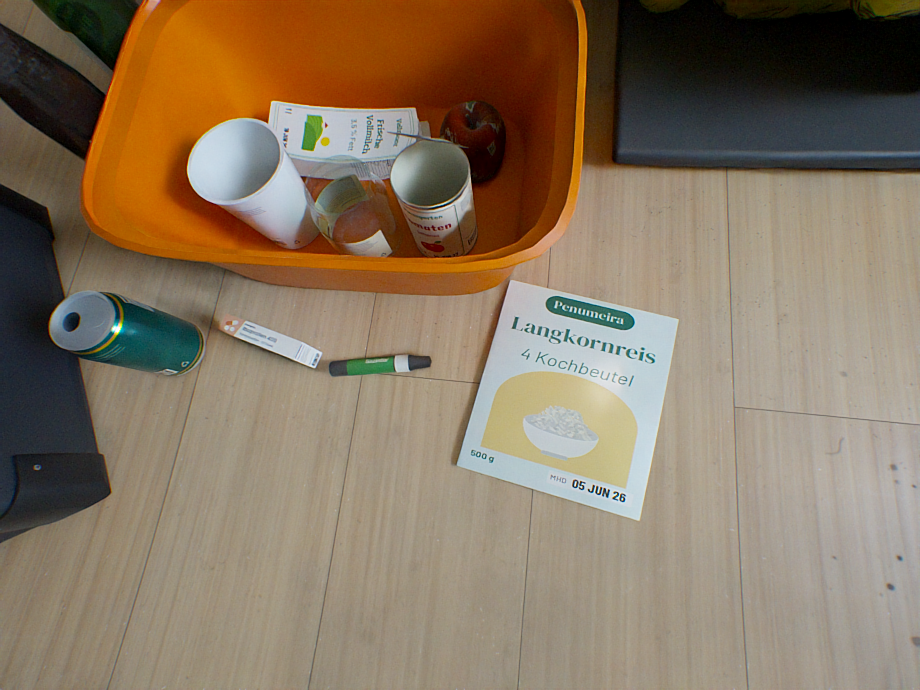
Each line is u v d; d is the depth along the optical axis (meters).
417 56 0.449
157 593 0.406
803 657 0.347
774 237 0.434
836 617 0.352
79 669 0.397
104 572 0.415
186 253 0.331
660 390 0.402
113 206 0.361
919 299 0.406
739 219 0.442
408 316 0.450
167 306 0.480
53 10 0.411
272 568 0.401
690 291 0.428
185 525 0.419
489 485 0.401
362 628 0.382
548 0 0.370
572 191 0.313
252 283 0.477
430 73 0.464
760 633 0.353
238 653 0.387
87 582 0.415
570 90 0.345
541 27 0.383
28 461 0.358
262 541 0.408
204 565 0.408
